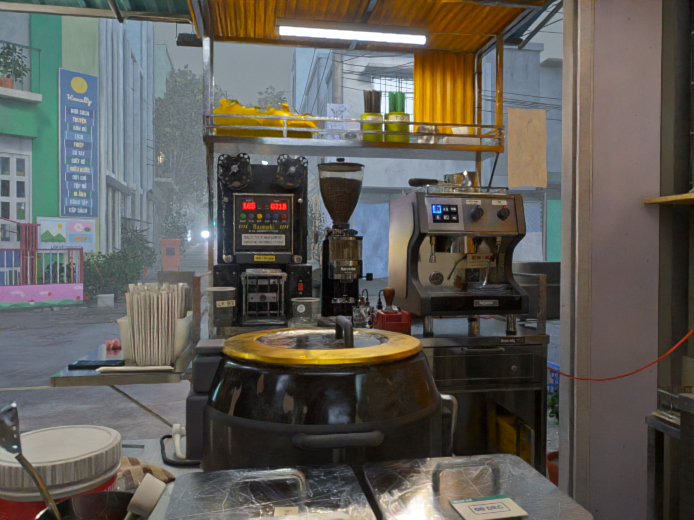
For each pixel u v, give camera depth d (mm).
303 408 635
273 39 2347
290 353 679
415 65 2414
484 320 2263
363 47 2410
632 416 2271
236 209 1952
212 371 726
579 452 2232
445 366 1830
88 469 540
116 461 575
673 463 2339
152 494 438
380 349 707
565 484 2302
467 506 495
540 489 538
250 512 488
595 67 2219
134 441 965
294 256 2076
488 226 1915
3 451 551
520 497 520
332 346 742
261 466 637
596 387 2243
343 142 2115
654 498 1930
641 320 2271
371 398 651
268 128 2069
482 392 1883
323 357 661
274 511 491
